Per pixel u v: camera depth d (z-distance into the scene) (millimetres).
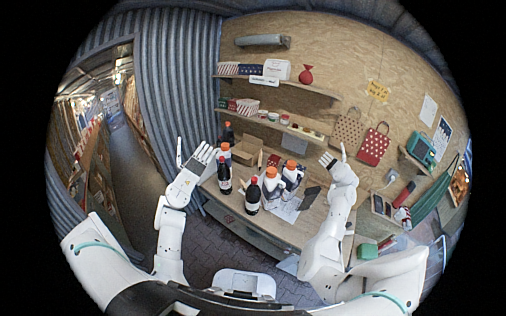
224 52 860
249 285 841
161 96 716
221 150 787
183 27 494
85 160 618
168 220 304
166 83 687
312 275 231
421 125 340
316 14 379
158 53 503
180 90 830
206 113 1171
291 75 738
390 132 535
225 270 823
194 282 902
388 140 545
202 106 1101
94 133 1176
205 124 1237
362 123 616
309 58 608
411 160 402
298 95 794
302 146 988
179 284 61
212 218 1558
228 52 845
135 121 1787
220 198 807
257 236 1261
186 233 1337
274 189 657
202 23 587
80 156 490
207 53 830
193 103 986
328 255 294
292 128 831
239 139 1335
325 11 359
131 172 1914
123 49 517
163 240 267
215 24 676
